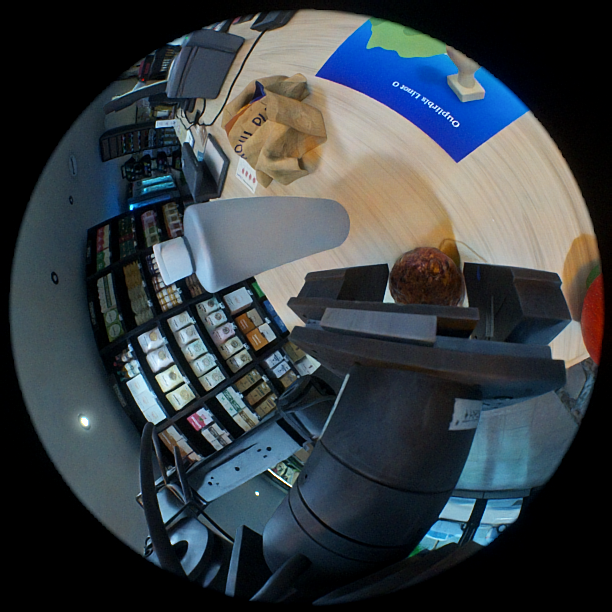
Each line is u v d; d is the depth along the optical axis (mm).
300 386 205
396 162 101
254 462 148
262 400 1381
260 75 88
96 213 953
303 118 98
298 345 71
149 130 993
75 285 538
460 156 59
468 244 93
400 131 79
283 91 79
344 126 105
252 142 126
